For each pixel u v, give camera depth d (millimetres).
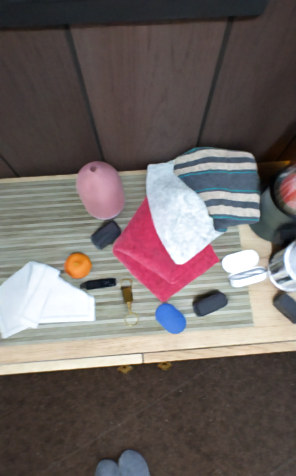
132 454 1228
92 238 636
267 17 401
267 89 527
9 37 399
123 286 652
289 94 543
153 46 429
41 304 631
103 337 623
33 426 1282
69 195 707
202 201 638
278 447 1276
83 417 1295
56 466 1244
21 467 1242
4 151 640
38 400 1310
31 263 649
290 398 1327
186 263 648
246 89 523
